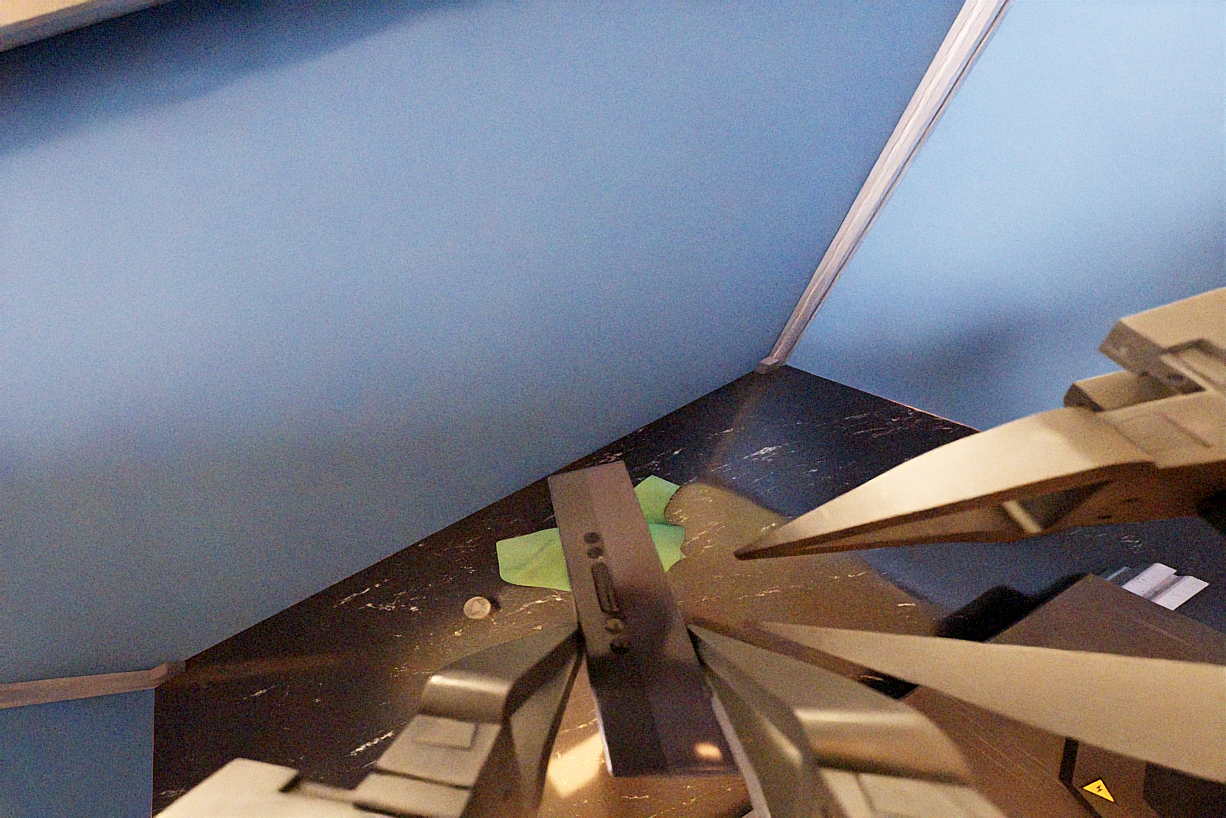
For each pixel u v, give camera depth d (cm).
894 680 35.8
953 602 38.7
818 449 53.5
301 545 44.7
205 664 53.3
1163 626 30.9
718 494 52.5
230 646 54.2
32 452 23.0
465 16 16.9
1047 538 40.4
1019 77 29.5
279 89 16.1
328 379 28.4
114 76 14.0
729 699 8.8
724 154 28.7
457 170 21.5
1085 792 25.9
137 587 37.2
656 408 60.2
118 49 13.6
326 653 50.3
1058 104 29.1
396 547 56.9
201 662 53.6
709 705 9.4
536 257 28.3
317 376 27.8
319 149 18.1
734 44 22.9
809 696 5.6
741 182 31.6
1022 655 5.5
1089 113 28.4
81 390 21.6
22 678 40.3
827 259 46.8
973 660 5.9
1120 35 25.6
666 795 34.2
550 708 9.1
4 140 14.0
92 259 17.6
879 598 40.3
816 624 40.1
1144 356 6.7
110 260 17.9
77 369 20.7
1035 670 5.3
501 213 24.5
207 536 36.0
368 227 21.7
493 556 54.1
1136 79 26.3
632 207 28.7
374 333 27.2
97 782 41.1
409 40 16.7
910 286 44.3
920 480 7.6
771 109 27.5
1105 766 26.4
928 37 28.8
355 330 26.3
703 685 9.5
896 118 34.0
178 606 43.0
